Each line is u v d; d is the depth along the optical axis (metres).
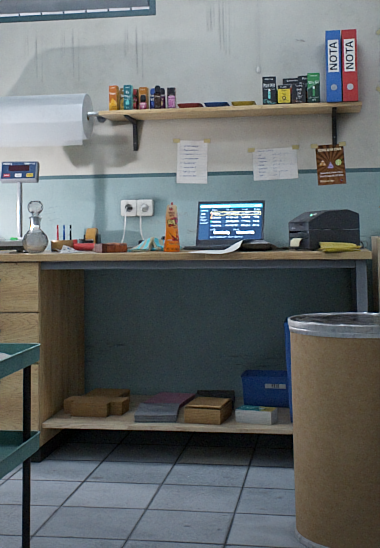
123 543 2.769
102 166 4.459
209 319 4.319
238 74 4.372
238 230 4.164
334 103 4.025
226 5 4.404
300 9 4.341
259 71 4.337
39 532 2.883
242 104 4.129
